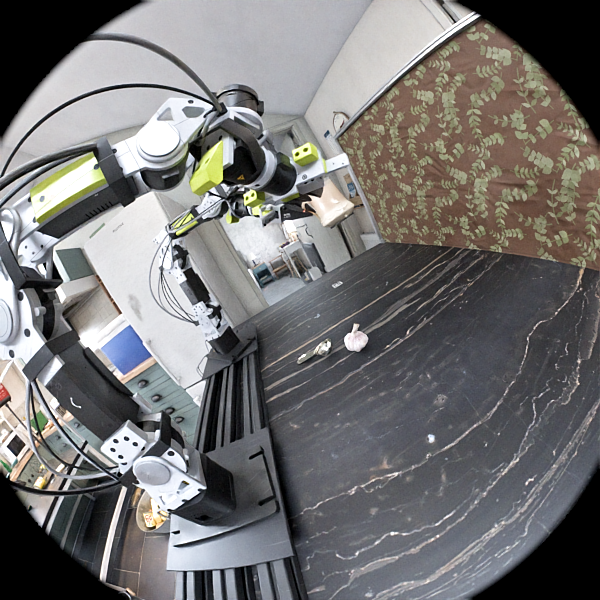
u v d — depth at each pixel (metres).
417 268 0.688
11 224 0.075
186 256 0.611
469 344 0.329
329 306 0.776
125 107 0.845
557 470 0.088
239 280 1.732
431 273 0.612
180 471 0.181
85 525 0.784
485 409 0.219
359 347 0.471
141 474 0.153
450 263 0.599
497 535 0.083
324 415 0.376
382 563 0.123
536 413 0.160
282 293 4.212
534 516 0.070
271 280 5.766
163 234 0.536
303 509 0.226
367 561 0.131
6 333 0.081
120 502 0.883
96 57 0.326
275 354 0.664
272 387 0.526
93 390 0.143
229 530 0.183
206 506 0.186
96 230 1.277
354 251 1.946
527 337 0.253
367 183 0.952
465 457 0.185
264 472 0.257
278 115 1.391
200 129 0.173
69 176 0.105
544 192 0.267
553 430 0.126
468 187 0.481
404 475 0.212
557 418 0.132
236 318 1.318
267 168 0.231
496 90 0.215
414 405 0.299
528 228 0.359
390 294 0.637
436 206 0.652
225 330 0.713
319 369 0.505
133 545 0.672
